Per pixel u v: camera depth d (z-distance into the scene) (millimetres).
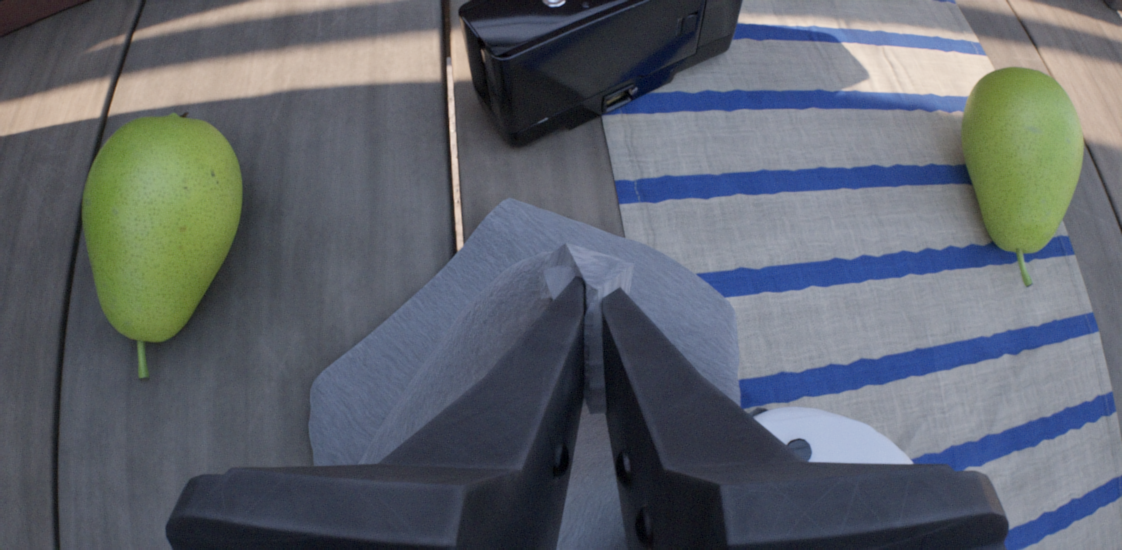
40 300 284
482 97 301
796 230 300
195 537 52
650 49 292
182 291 249
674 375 90
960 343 278
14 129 329
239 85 333
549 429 88
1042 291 289
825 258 294
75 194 308
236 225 267
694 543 60
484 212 302
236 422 265
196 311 283
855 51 345
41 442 256
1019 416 264
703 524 56
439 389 168
